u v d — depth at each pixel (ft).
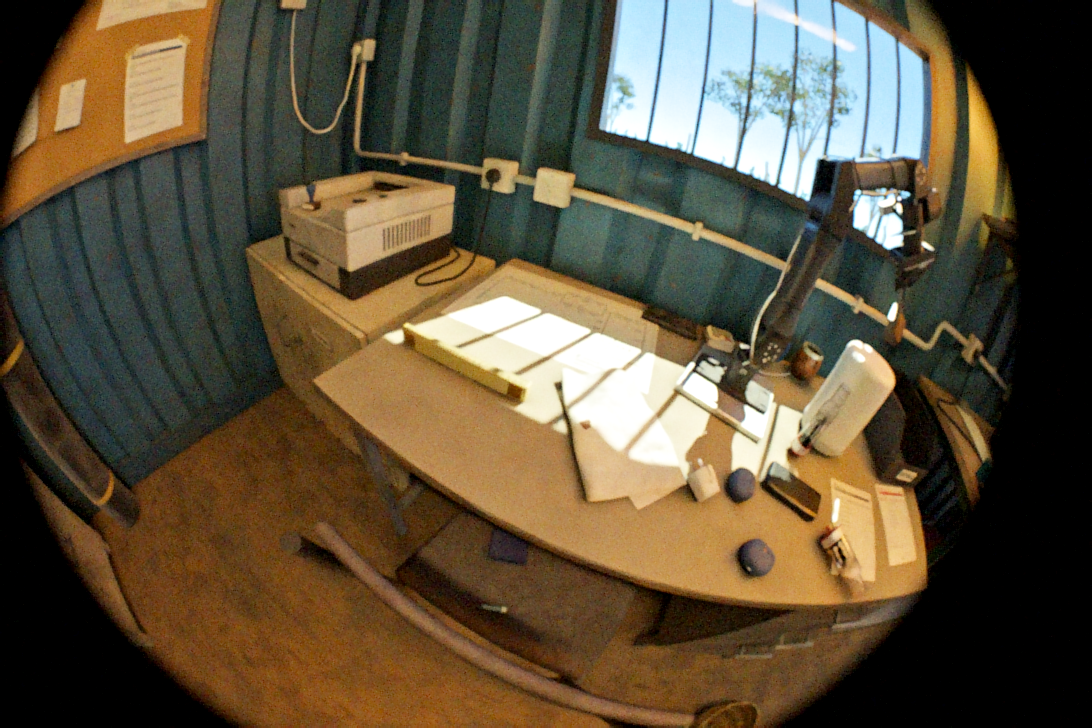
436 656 1.494
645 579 0.771
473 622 1.091
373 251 2.279
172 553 1.223
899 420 0.857
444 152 3.055
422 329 1.954
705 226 2.144
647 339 2.157
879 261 1.343
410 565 1.360
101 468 0.970
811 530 0.753
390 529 2.695
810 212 1.187
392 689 1.043
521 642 0.993
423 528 2.794
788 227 1.812
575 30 2.073
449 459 1.206
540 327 2.138
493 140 2.754
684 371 1.876
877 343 1.466
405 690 1.067
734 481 1.065
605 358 1.925
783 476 1.052
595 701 0.265
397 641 1.562
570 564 1.474
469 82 2.728
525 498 1.086
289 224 2.445
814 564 0.579
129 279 1.677
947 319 0.823
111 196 1.242
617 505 1.068
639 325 2.310
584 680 1.291
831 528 0.709
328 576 1.992
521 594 1.282
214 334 2.904
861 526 0.613
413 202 2.462
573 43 2.139
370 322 2.092
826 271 1.671
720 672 0.961
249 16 1.694
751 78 1.553
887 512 0.573
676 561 0.813
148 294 1.983
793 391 1.716
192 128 1.826
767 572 0.620
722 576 0.706
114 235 1.380
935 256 0.909
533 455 1.276
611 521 1.002
